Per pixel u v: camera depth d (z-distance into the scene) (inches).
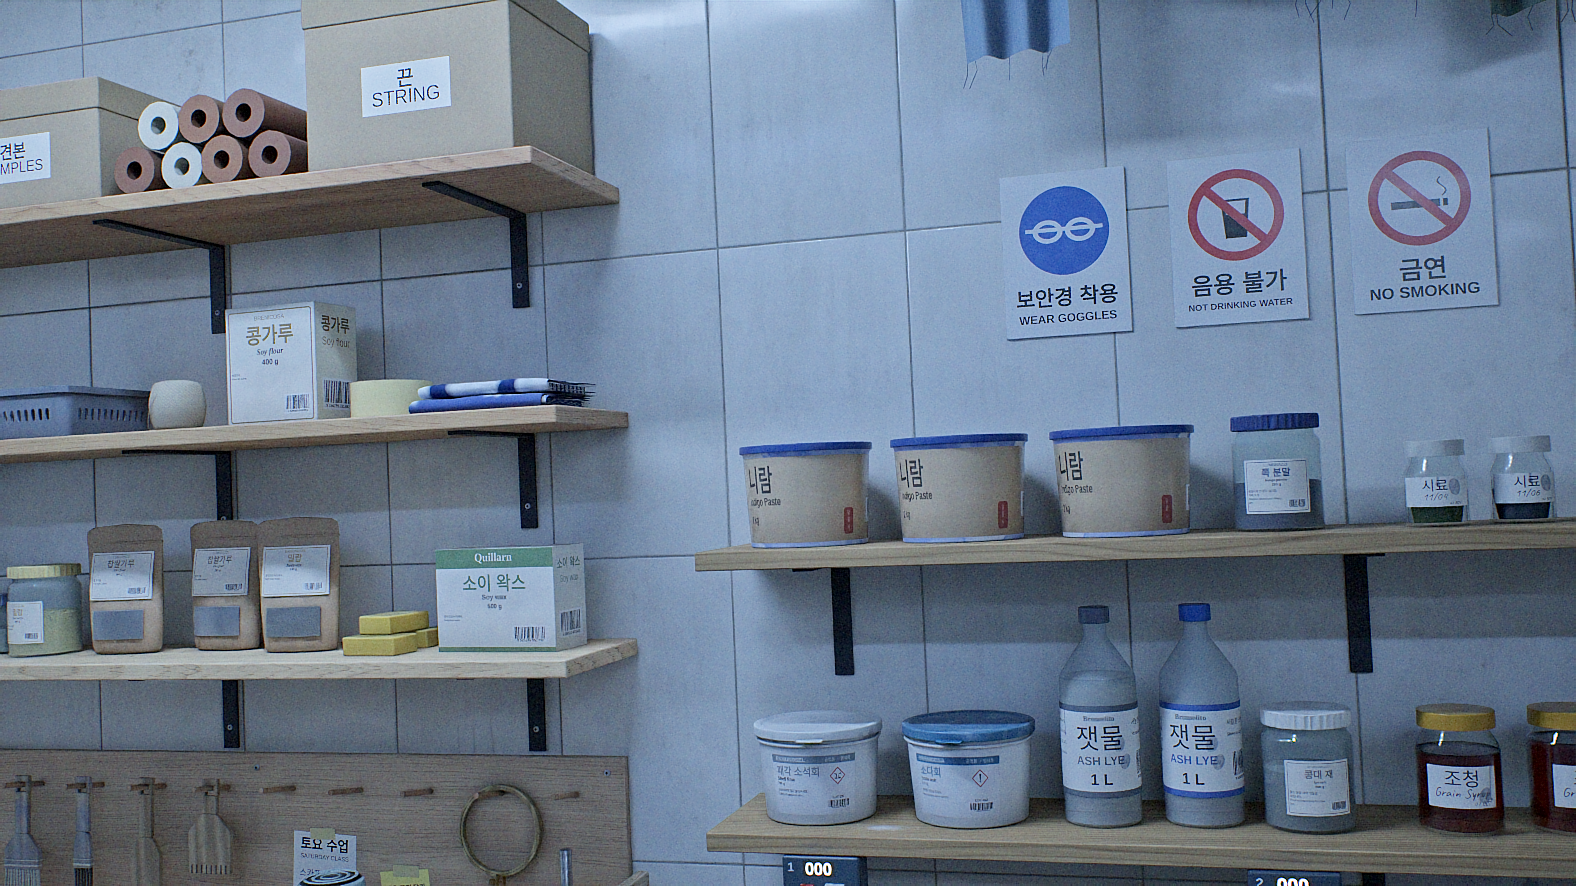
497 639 69.37
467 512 76.26
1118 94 67.08
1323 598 64.06
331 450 78.70
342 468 78.48
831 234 70.89
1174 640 65.84
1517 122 62.21
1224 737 60.22
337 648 74.55
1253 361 65.12
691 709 72.45
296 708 79.01
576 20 72.51
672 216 73.30
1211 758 60.10
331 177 67.09
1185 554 57.82
